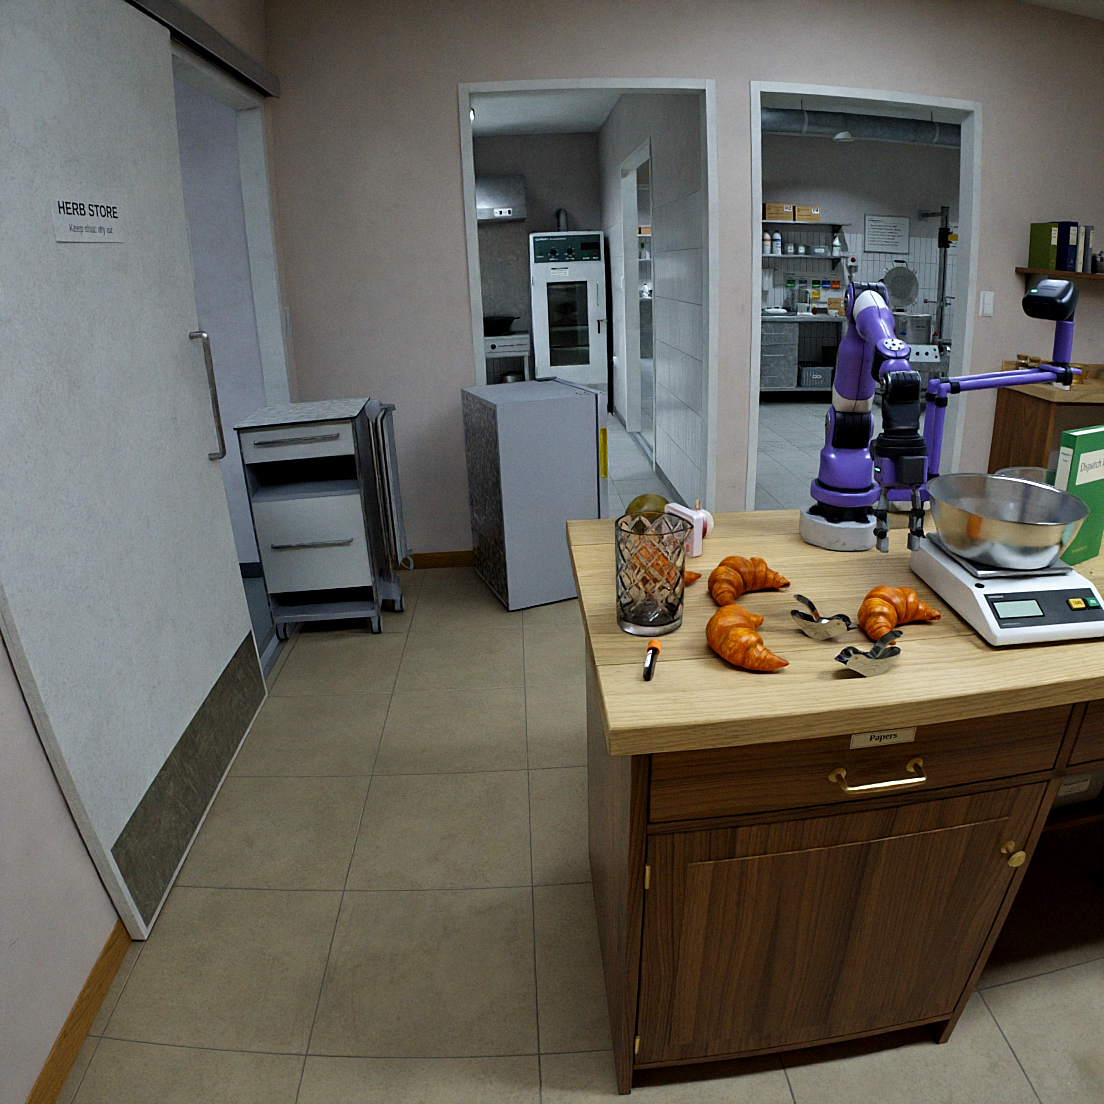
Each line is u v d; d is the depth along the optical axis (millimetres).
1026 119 2775
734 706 826
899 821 916
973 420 3313
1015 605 909
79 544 1386
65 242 1313
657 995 1031
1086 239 2830
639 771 861
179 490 1874
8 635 1168
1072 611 894
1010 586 937
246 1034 1267
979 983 1264
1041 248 2889
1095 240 2979
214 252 2933
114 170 1485
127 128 1525
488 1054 1240
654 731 805
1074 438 1013
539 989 1380
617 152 5401
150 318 1707
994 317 3125
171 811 1679
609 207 6110
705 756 857
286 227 2912
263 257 2814
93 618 1423
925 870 954
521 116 5635
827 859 931
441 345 3129
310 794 1989
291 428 2542
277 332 2931
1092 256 2900
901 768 881
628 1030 1064
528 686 2494
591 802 1557
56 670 1274
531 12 2621
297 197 2868
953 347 3263
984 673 843
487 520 3076
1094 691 818
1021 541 912
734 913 961
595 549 1299
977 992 1245
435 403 3222
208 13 2029
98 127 1396
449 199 2902
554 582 3037
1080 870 1490
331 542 2684
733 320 3123
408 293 3041
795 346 6711
